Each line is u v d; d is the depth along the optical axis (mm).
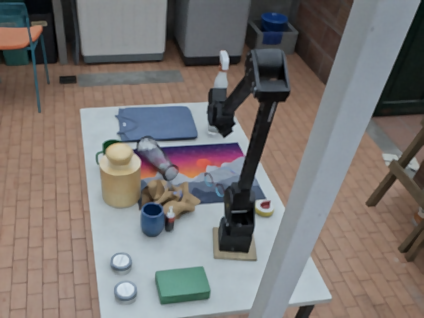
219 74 1782
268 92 978
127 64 3931
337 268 2400
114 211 1491
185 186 1509
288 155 3088
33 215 2577
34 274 2285
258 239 1430
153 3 3567
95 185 1578
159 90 3631
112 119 1875
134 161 1445
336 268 2399
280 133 3275
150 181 1469
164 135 1778
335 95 522
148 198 1478
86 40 3705
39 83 3639
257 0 4179
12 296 2186
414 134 3367
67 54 4028
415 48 3091
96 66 3883
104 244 1388
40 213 2590
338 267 2404
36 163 2909
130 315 1215
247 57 1022
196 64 3987
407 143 3272
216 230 1433
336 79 516
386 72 487
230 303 1256
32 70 3793
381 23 441
